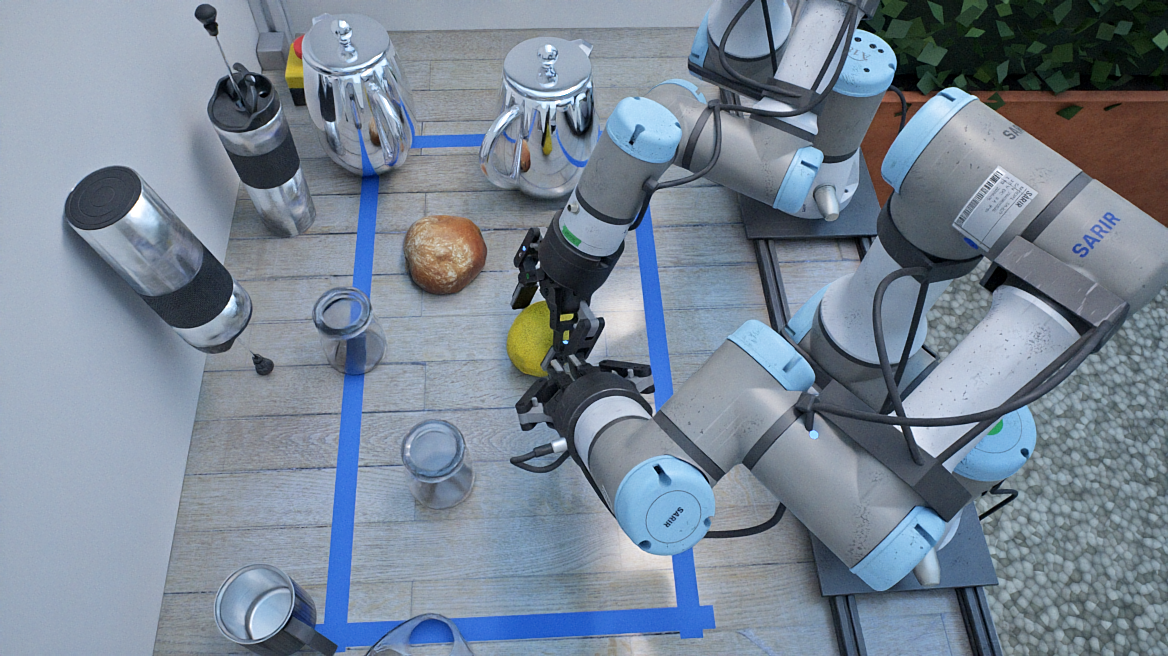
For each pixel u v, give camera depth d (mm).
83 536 639
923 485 467
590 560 808
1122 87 1736
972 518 814
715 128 723
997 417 455
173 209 834
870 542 474
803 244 1016
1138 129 1759
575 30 1206
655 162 671
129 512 717
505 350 926
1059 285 463
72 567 621
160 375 791
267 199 930
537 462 859
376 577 792
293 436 864
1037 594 1643
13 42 566
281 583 762
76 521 630
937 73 1675
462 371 910
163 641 755
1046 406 1864
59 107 625
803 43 690
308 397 888
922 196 519
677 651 767
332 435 866
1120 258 452
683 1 1177
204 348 775
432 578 794
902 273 513
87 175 641
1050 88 1725
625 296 968
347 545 807
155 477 772
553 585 794
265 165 881
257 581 742
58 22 625
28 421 573
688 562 810
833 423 509
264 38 1125
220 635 760
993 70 1636
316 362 910
